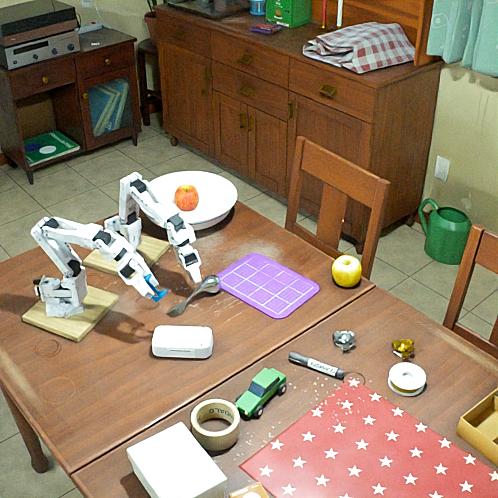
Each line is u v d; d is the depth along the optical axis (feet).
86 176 12.208
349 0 9.992
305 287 5.493
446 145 9.805
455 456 4.054
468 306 9.074
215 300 5.376
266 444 4.173
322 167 6.616
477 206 9.788
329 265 5.761
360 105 8.738
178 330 4.884
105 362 4.785
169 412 4.401
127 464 4.035
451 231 9.552
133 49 12.001
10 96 10.870
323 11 10.057
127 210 5.426
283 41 9.736
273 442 4.184
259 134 10.728
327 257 5.859
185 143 13.304
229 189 6.433
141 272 4.687
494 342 5.583
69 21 10.891
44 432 4.232
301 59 9.186
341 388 4.570
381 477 3.943
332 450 4.125
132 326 5.114
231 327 5.106
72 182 12.026
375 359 4.803
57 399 4.477
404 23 9.374
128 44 11.879
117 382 4.621
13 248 10.285
